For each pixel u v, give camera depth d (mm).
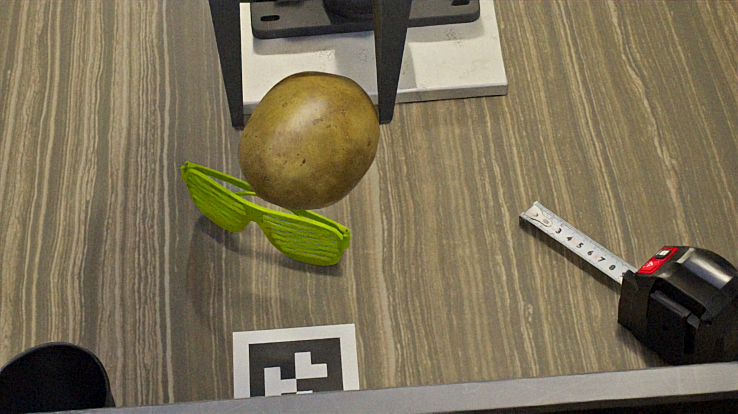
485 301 1291
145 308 1305
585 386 467
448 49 1441
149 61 1473
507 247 1323
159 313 1301
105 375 1145
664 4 1482
